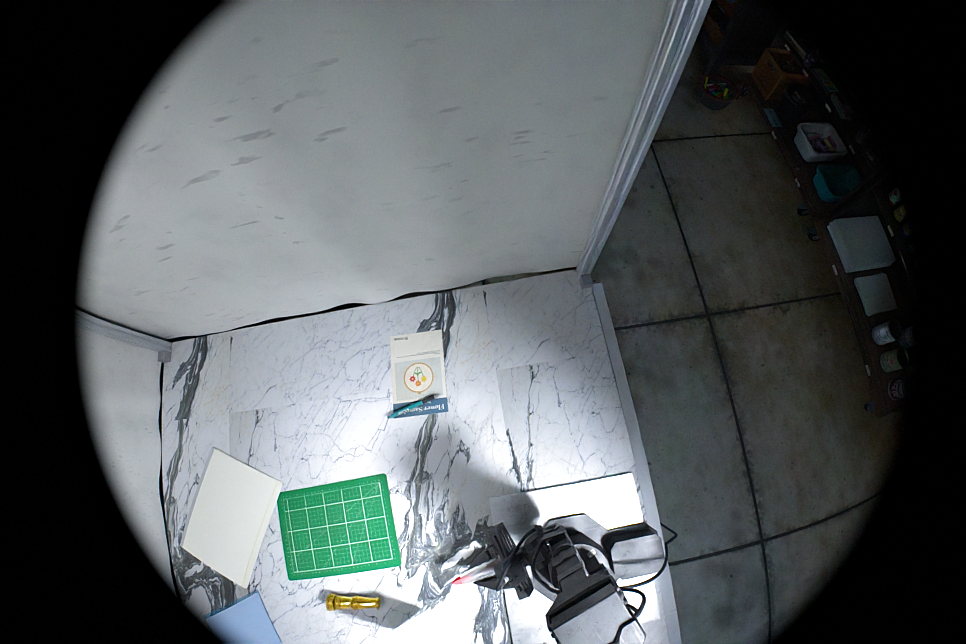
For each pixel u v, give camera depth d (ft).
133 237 1.765
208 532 2.762
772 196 6.576
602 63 1.364
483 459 2.870
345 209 1.982
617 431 2.874
